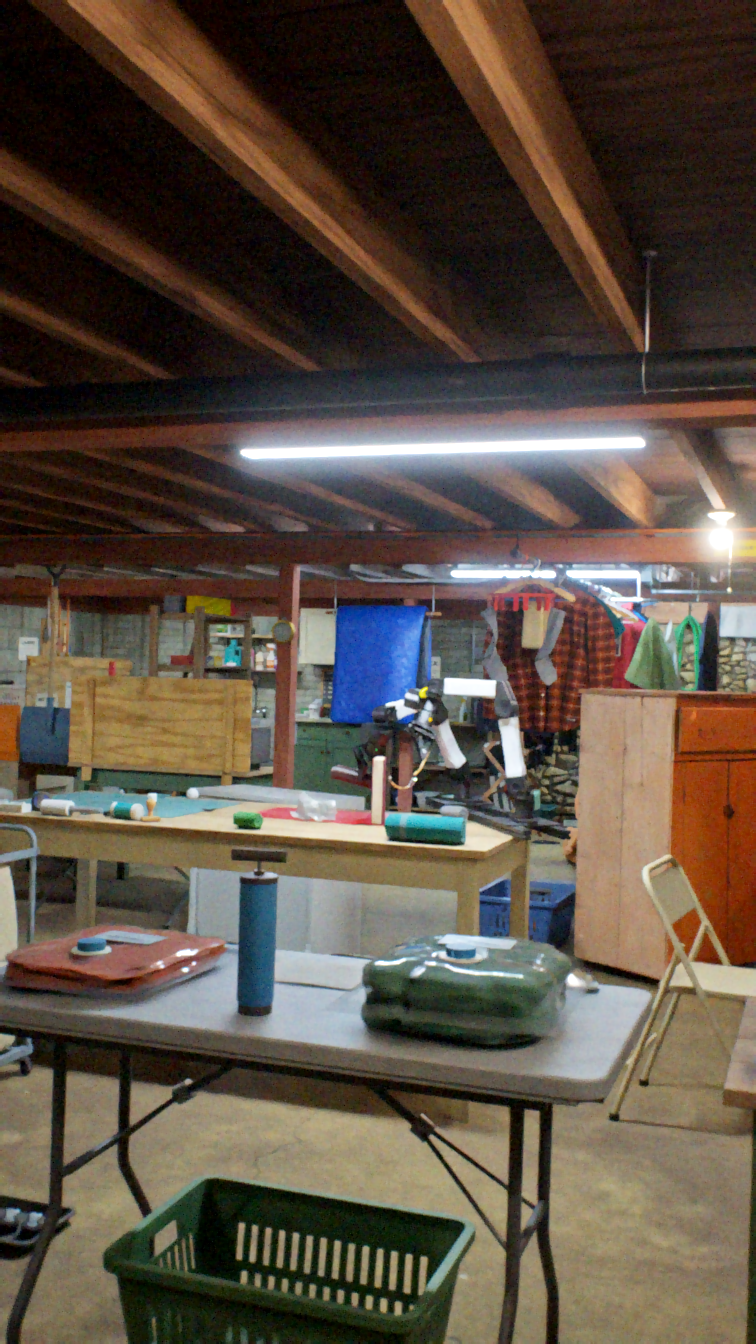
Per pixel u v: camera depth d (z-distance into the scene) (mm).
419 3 1408
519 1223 2108
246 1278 2800
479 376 2829
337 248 2232
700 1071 4388
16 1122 3706
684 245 2707
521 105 1750
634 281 2776
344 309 3266
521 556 6025
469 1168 3463
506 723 4255
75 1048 4369
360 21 1814
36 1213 3082
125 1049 2226
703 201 2455
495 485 4953
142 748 7329
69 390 3180
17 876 7951
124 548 7380
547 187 1927
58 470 4981
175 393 3077
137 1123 2432
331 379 2947
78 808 4285
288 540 7043
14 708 7862
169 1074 4184
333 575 10004
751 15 1766
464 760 4834
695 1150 3646
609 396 2926
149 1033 2139
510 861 4280
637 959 5615
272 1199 2602
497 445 3841
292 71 1972
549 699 6737
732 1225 3150
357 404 2966
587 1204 3249
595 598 6905
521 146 1779
